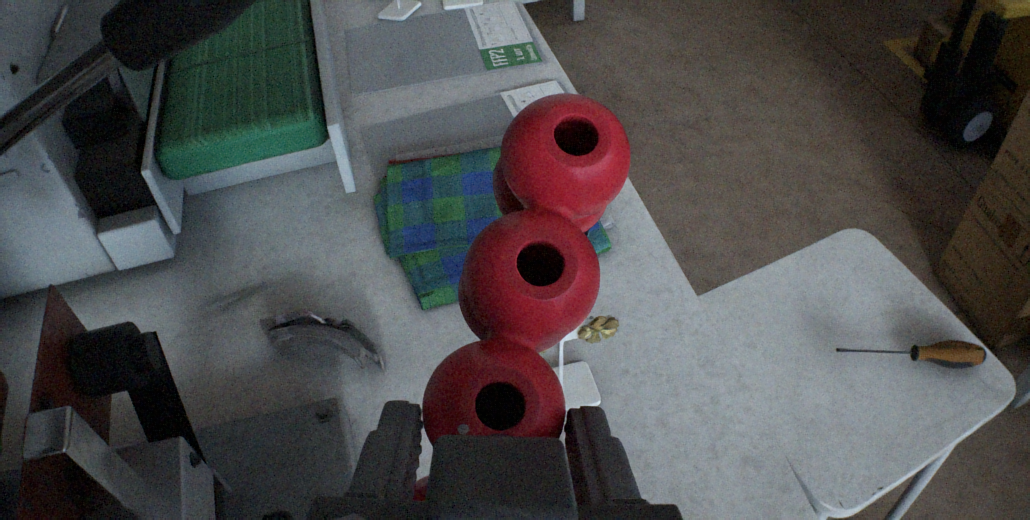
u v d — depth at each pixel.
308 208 0.666
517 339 0.218
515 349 0.212
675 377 0.530
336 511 0.143
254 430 0.481
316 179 0.693
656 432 0.501
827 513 0.707
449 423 0.201
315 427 0.482
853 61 2.279
